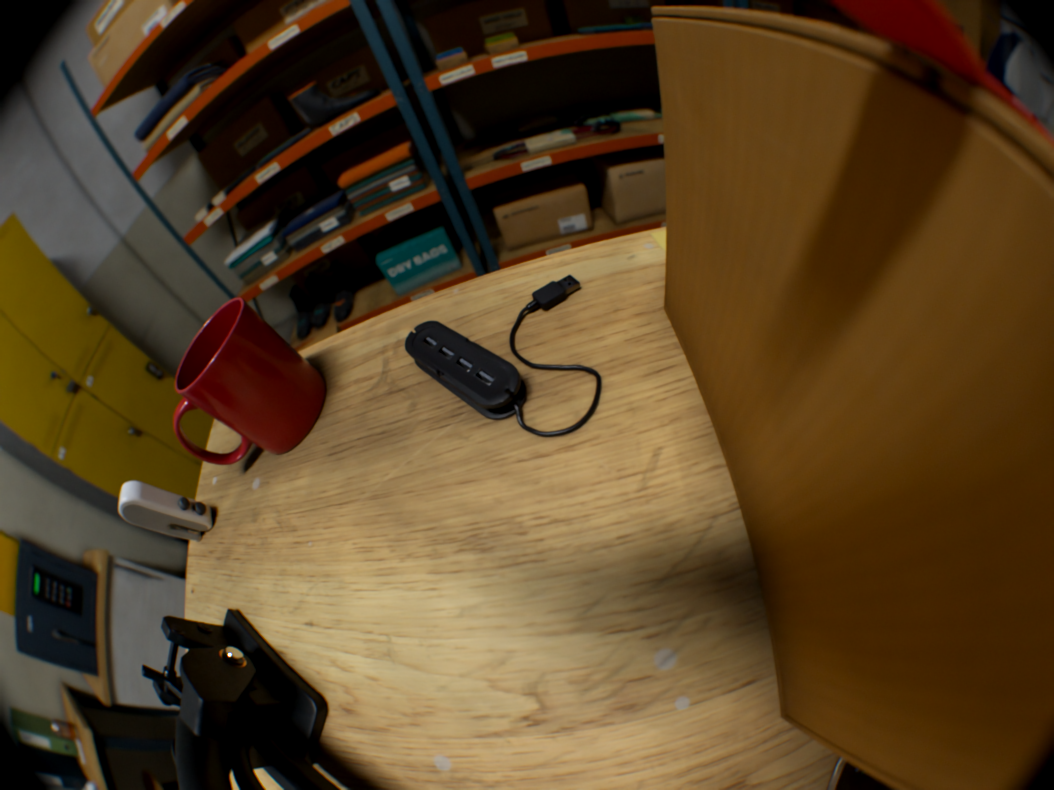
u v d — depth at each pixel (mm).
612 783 99
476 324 251
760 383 112
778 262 81
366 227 1105
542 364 215
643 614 140
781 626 107
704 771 93
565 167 1325
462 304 266
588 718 120
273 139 926
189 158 874
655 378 197
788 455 99
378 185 1029
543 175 1320
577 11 767
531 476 185
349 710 136
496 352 233
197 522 206
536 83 1133
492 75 1074
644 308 224
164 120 474
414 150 1009
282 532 202
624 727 114
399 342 262
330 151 1178
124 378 823
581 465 182
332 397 252
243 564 196
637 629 137
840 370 66
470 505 185
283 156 783
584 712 122
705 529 151
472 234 1547
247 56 452
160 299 1299
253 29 473
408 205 1079
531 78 1110
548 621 147
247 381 184
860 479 62
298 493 215
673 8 63
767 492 119
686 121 99
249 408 192
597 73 1112
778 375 98
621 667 129
